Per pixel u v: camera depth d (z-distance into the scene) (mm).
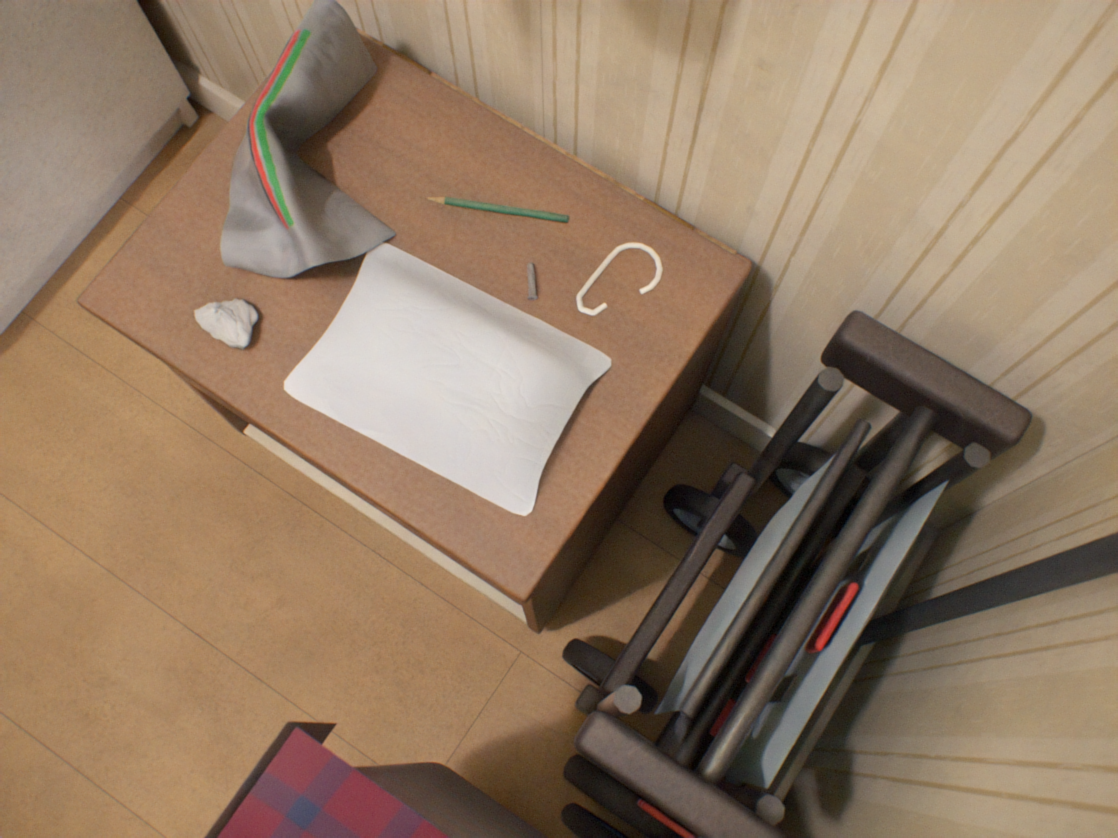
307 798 556
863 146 703
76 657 1233
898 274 809
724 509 1062
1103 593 663
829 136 715
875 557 853
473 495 815
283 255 851
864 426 788
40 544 1270
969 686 792
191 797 1191
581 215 879
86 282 1362
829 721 1145
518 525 809
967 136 637
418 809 614
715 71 728
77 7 1109
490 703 1219
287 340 850
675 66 750
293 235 805
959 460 792
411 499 814
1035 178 634
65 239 1346
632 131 859
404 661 1232
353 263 868
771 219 849
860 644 1156
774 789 1134
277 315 856
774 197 819
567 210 881
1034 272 710
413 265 852
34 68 1105
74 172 1245
